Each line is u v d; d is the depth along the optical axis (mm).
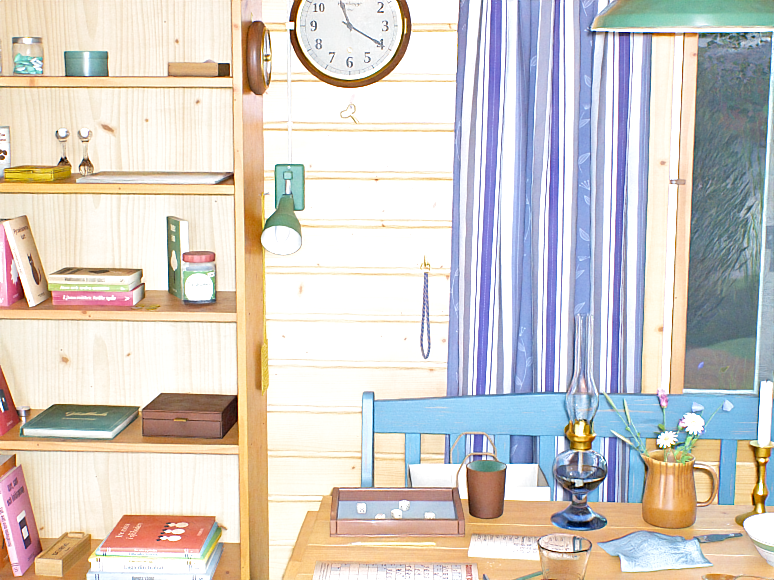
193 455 3154
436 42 2961
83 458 3173
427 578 2167
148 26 2988
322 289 3074
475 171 2873
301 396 3120
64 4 2991
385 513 2467
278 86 3000
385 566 2218
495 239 2885
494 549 2292
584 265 3009
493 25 2836
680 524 2401
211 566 2989
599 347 2949
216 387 3122
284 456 3151
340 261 3060
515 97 2872
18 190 2795
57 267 3097
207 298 2885
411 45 2966
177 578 2939
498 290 2916
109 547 2941
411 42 2965
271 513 3174
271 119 3014
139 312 2823
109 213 3067
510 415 2897
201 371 3118
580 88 2856
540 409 2890
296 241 2931
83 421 2967
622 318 2948
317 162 3024
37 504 3201
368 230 3043
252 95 2855
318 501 3163
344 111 2985
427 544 2320
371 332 3083
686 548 2273
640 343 3012
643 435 2886
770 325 3034
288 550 3188
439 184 3015
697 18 1854
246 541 2892
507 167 2903
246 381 2831
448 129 2994
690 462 2396
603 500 2995
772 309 3135
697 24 1853
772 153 2967
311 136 3014
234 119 2736
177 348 3112
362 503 2474
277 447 3146
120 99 3020
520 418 2897
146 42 2994
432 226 3033
